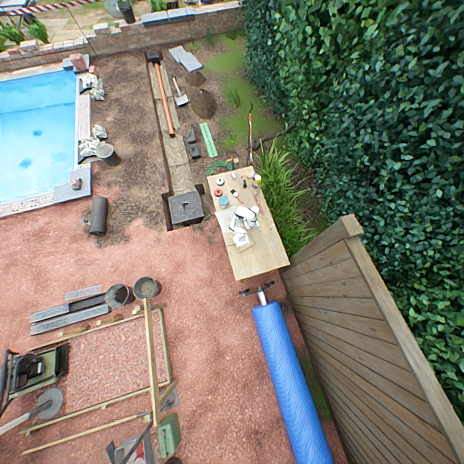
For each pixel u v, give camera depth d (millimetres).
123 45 4482
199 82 4067
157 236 2866
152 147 3485
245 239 1795
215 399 2155
